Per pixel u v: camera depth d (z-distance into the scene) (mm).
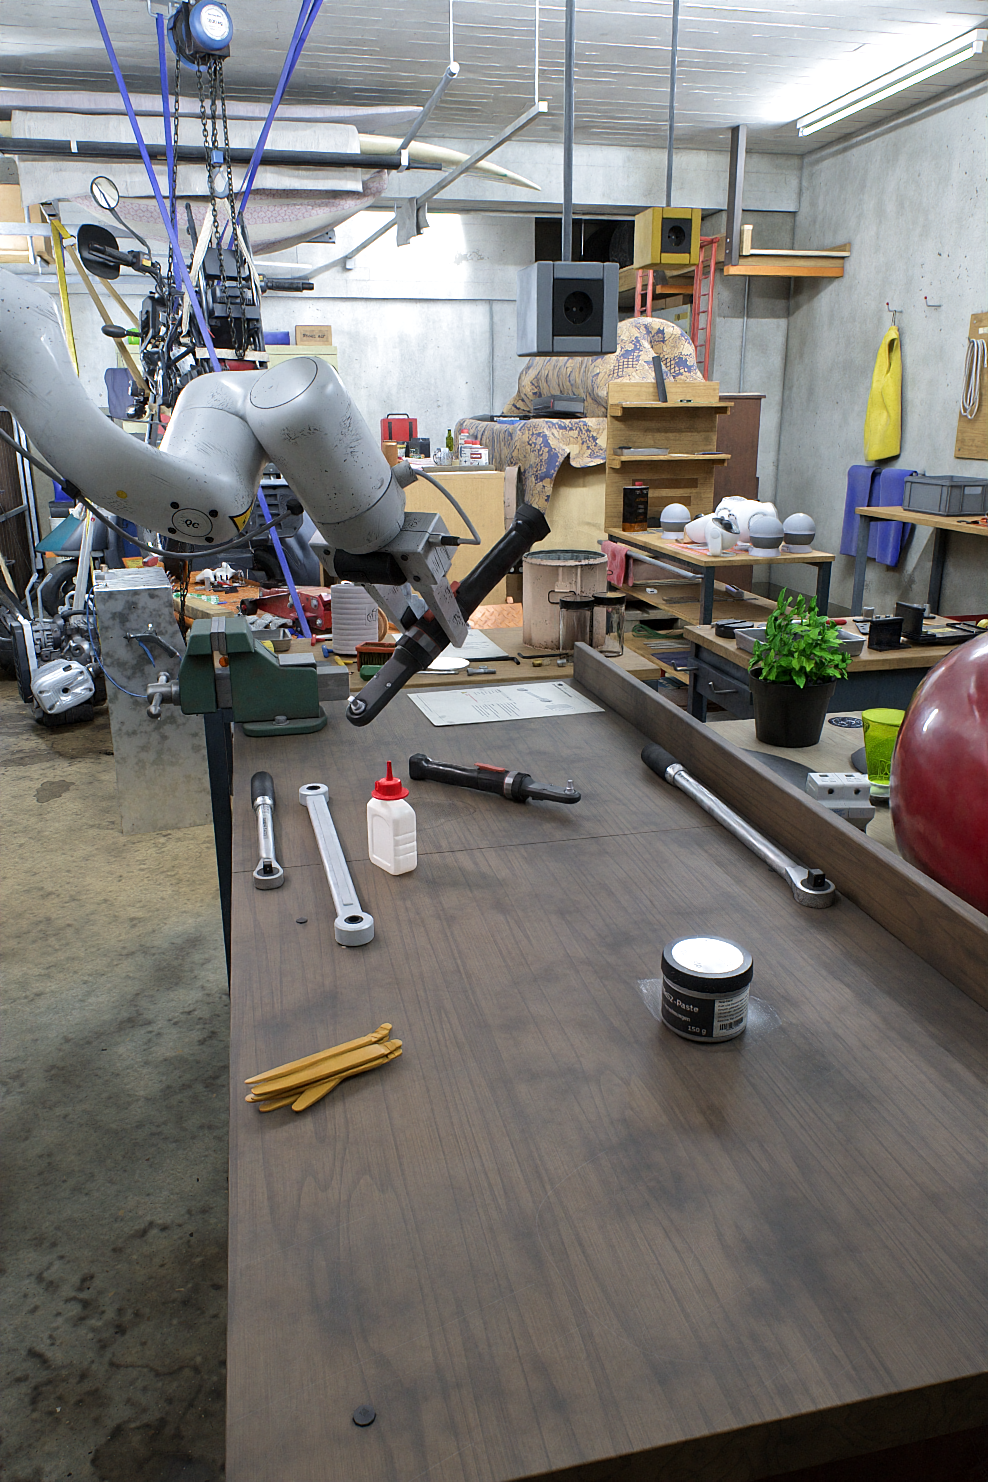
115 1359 1601
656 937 1031
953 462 5568
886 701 2386
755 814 1301
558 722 1731
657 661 4366
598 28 4473
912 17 4370
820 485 6867
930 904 967
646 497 4613
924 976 958
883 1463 680
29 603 6690
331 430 751
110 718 3436
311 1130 760
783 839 1234
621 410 4525
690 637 2635
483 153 4681
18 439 7726
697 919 1067
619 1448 527
